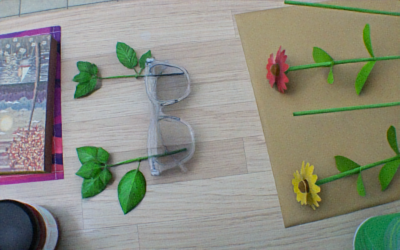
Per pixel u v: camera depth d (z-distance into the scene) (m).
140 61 0.502
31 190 0.464
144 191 0.461
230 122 0.487
